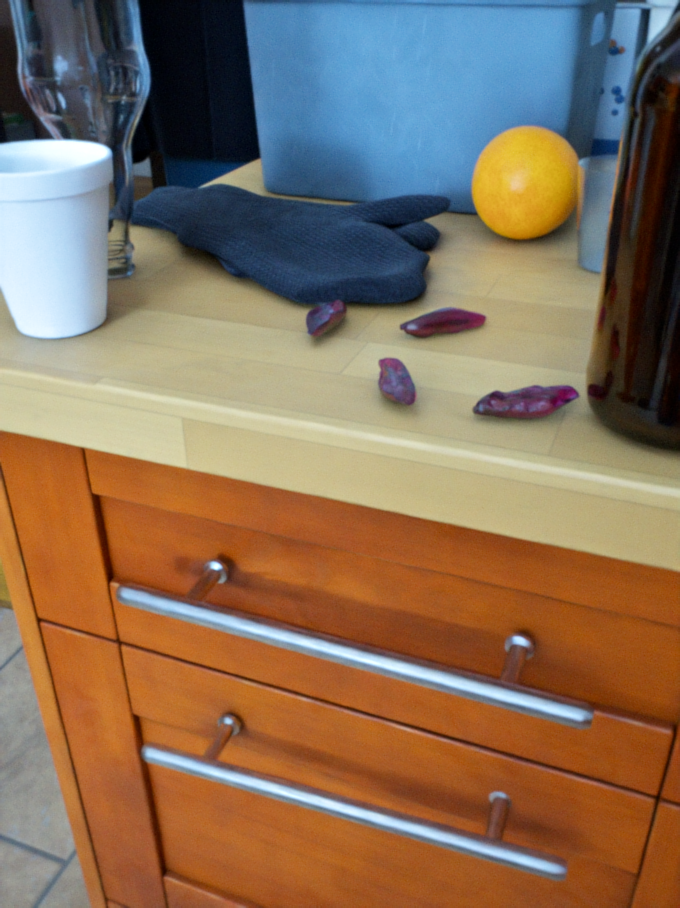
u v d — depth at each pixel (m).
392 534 0.436
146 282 0.543
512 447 0.365
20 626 0.592
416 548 0.434
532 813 0.495
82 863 0.722
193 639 0.531
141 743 0.614
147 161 4.638
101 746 0.625
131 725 0.599
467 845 0.471
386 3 0.609
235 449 0.407
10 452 0.510
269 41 0.656
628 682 0.435
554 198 0.568
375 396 0.407
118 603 0.541
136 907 0.722
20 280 0.446
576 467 0.351
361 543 0.446
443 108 0.630
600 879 0.511
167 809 0.646
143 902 0.713
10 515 0.541
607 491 0.347
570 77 0.596
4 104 4.804
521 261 0.570
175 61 2.375
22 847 1.247
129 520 0.511
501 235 0.605
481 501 0.371
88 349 0.456
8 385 0.441
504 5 0.580
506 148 0.569
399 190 0.674
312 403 0.401
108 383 0.422
